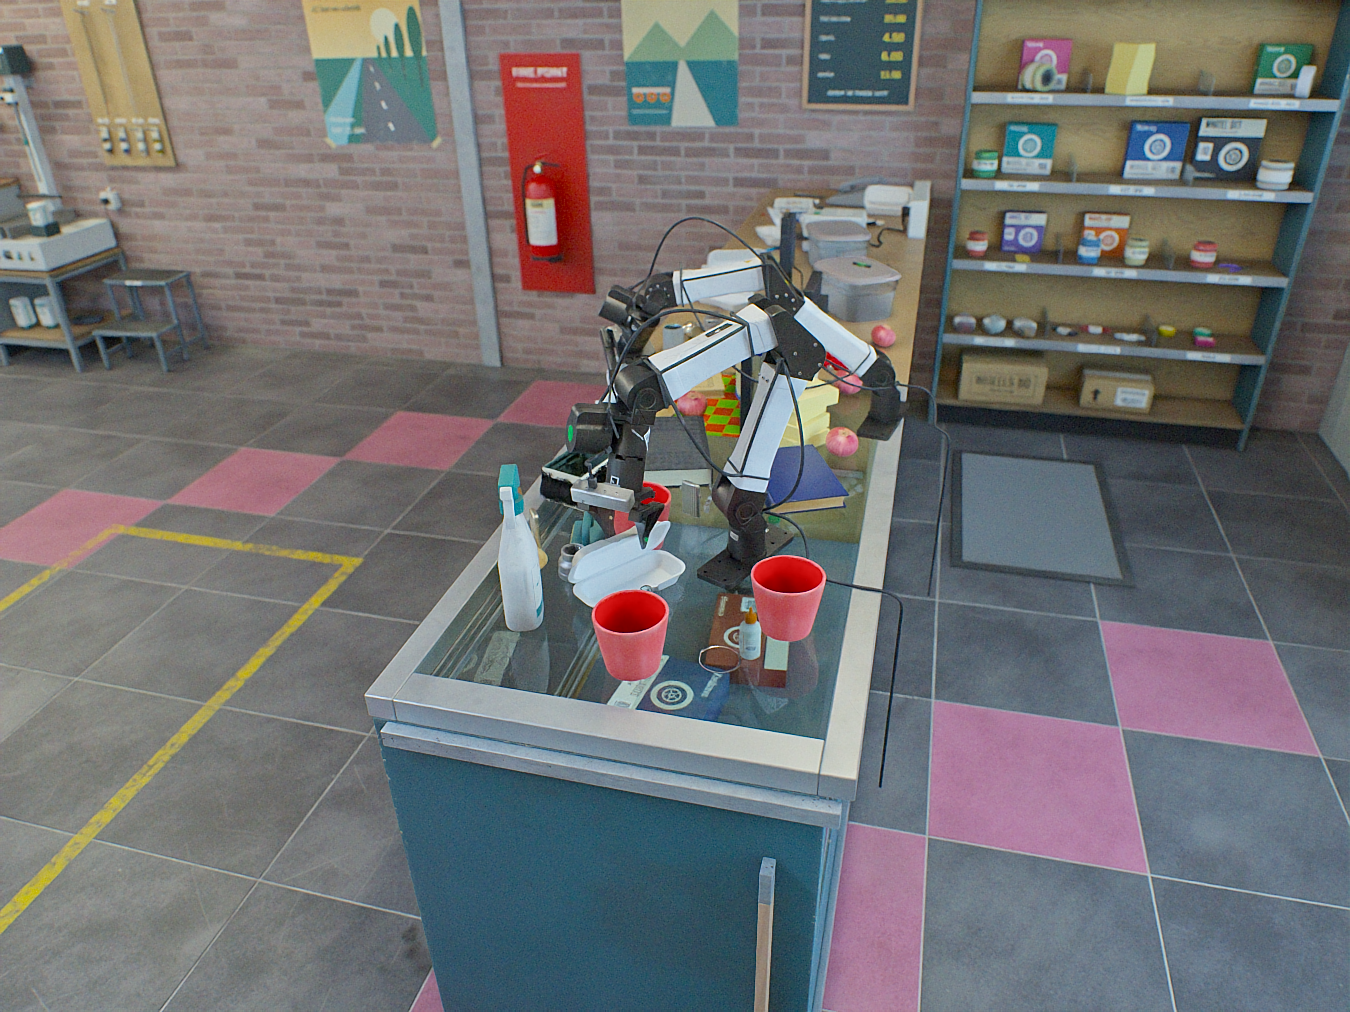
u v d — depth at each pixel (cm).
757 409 148.4
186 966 201.9
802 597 136.5
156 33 460.0
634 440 141.3
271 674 286.2
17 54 474.1
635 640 129.6
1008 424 421.7
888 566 330.0
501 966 158.7
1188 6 349.5
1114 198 387.7
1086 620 300.9
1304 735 254.3
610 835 135.1
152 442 429.9
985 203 401.4
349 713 270.6
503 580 141.4
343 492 384.8
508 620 145.1
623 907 142.4
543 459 406.4
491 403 459.2
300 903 215.5
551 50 417.6
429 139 451.3
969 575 324.1
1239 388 405.4
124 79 470.0
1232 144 361.3
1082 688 273.1
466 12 418.6
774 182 421.2
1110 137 377.3
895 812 235.2
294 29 441.9
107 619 312.2
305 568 336.6
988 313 423.4
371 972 200.2
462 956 160.2
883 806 237.0
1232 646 287.8
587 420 138.3
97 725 267.9
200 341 545.3
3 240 480.1
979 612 305.8
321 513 370.3
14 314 514.0
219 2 444.5
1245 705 265.1
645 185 436.7
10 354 533.6
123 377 500.5
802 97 399.5
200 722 268.2
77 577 334.4
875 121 398.5
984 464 392.8
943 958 200.3
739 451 151.7
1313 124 352.5
